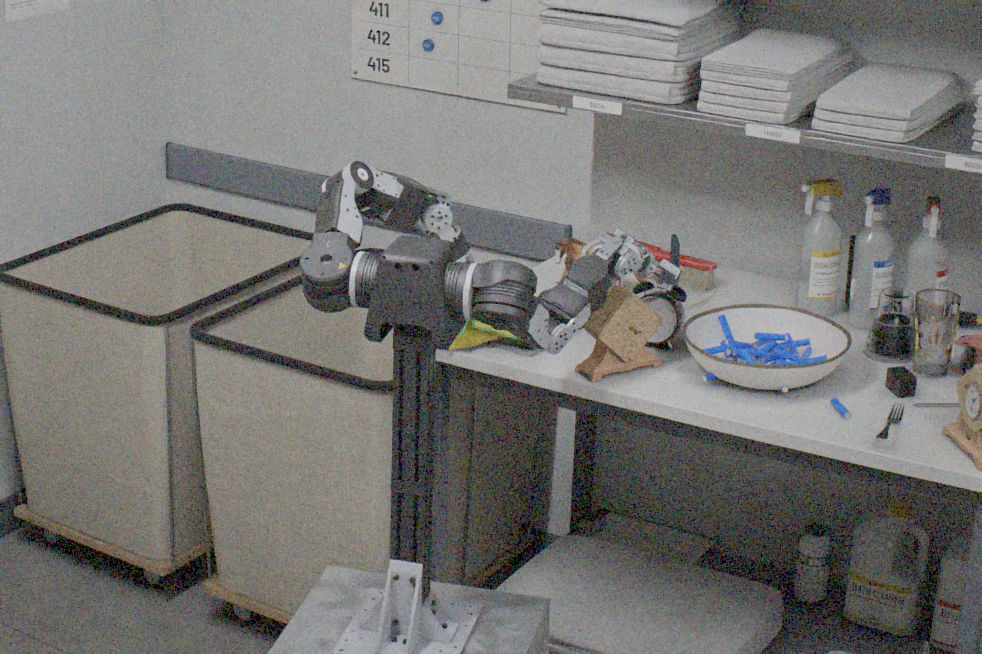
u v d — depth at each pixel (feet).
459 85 13.753
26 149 14.241
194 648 12.771
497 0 13.434
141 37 15.257
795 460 9.935
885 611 11.552
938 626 11.304
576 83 11.788
